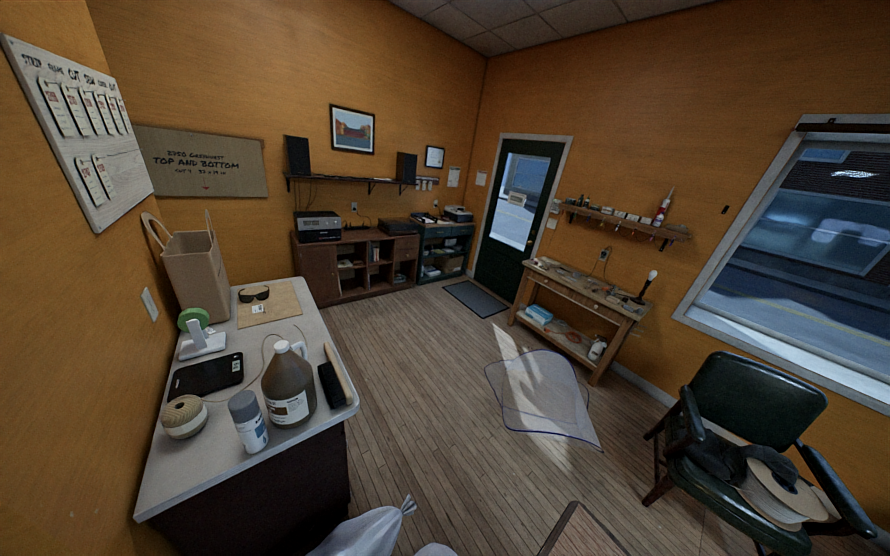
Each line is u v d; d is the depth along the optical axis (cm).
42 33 59.6
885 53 123.2
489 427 183.9
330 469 102.0
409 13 245.2
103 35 148.7
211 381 88.1
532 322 281.8
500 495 145.7
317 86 225.8
